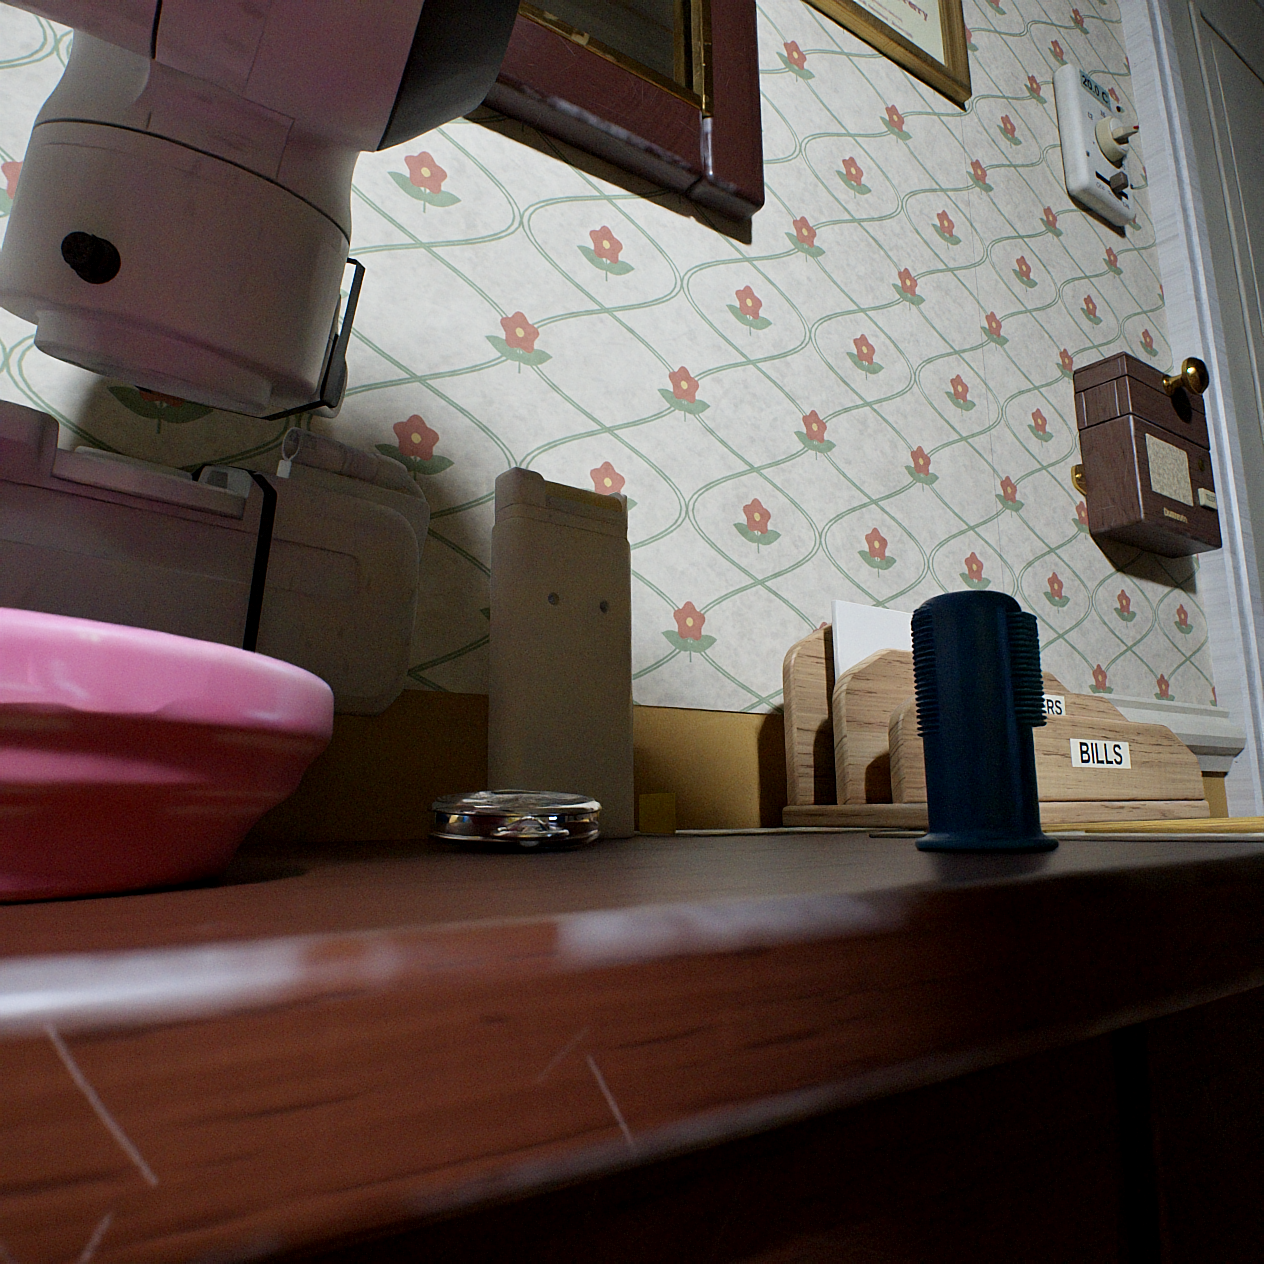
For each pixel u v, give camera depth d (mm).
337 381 318
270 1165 68
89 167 234
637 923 92
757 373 606
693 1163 114
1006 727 209
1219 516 942
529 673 345
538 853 232
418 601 443
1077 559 809
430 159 484
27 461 240
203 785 117
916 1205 135
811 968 103
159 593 275
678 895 107
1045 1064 158
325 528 309
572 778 350
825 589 613
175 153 236
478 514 469
